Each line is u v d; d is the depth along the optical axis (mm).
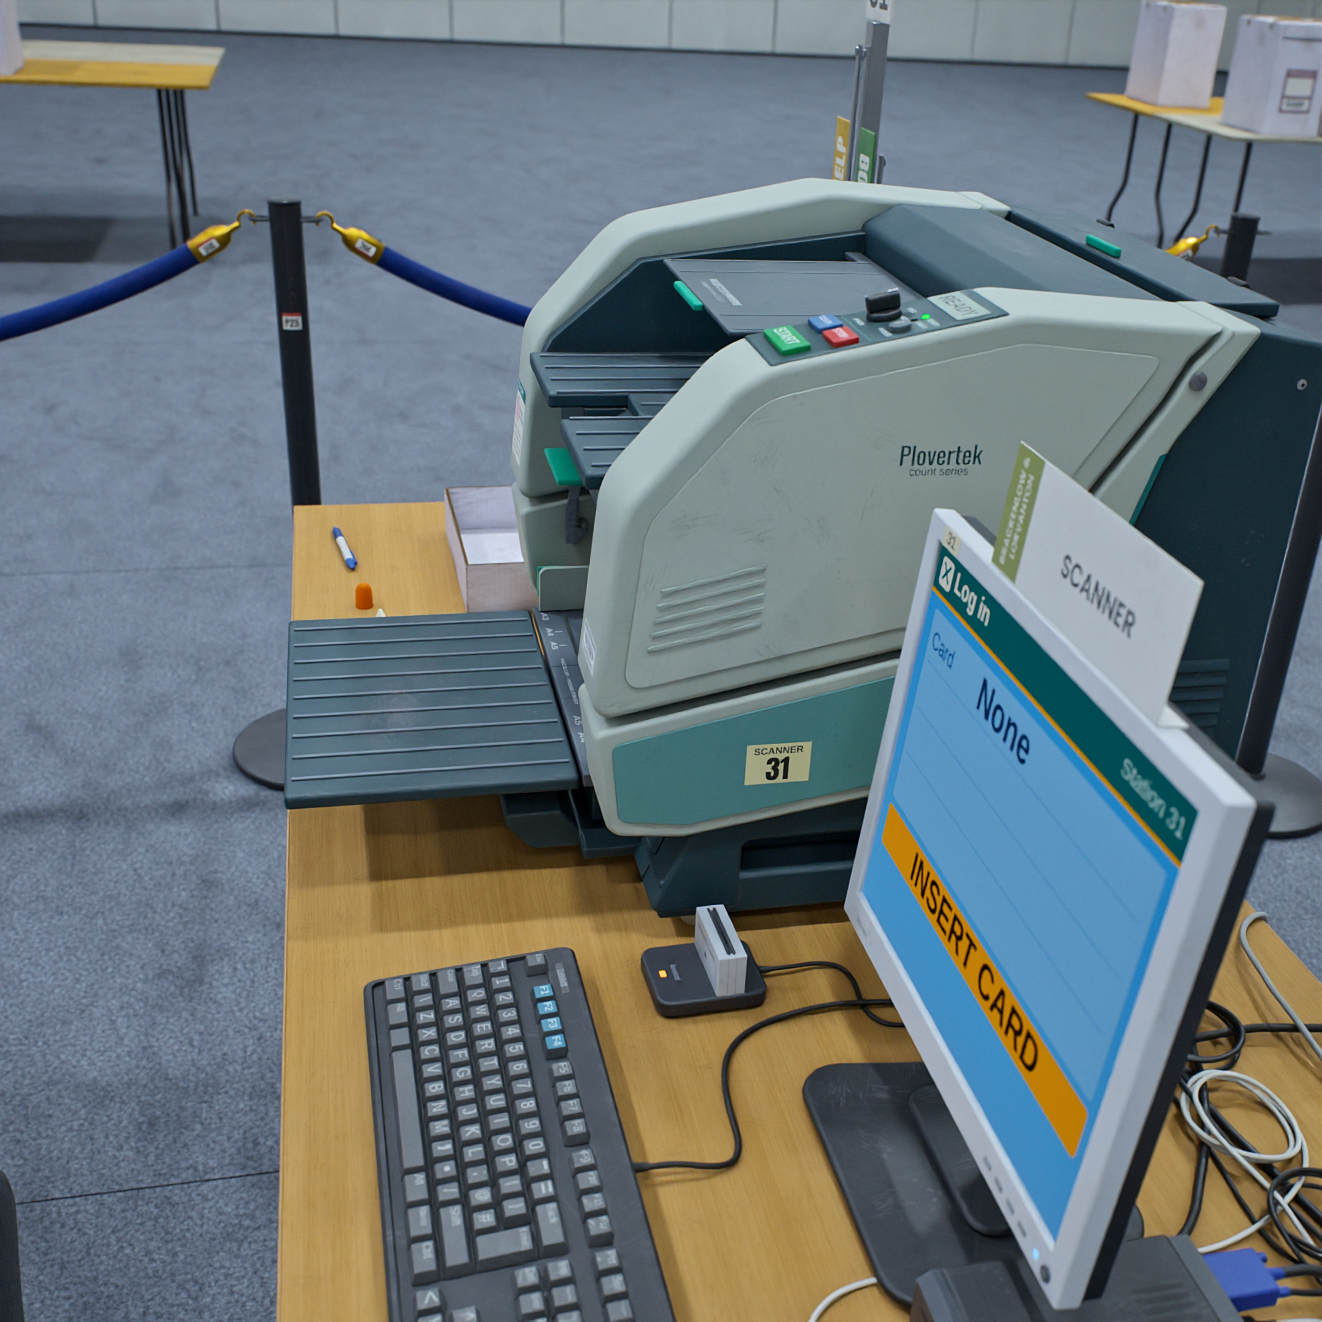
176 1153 1983
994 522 1109
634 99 12097
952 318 1052
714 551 1069
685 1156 1025
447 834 1353
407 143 9479
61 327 5382
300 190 7906
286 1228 952
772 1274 942
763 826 1196
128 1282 1799
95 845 2587
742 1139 1042
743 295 1256
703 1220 977
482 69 13367
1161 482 1135
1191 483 1141
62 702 3014
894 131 11290
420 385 5016
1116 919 776
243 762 2815
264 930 2407
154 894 2474
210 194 7674
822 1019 1159
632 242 1410
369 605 1756
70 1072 2103
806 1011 1157
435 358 5306
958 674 966
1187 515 1153
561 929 1240
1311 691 3378
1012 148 10843
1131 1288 874
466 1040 1081
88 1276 1803
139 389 4808
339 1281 919
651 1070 1098
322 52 13846
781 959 1222
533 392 1454
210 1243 1857
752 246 1423
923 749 1015
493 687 1379
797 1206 992
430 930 1229
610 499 1080
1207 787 697
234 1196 1924
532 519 1512
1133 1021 751
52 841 2590
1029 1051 860
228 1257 1840
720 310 1205
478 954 1205
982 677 933
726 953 1142
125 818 2665
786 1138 1046
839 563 1096
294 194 7801
